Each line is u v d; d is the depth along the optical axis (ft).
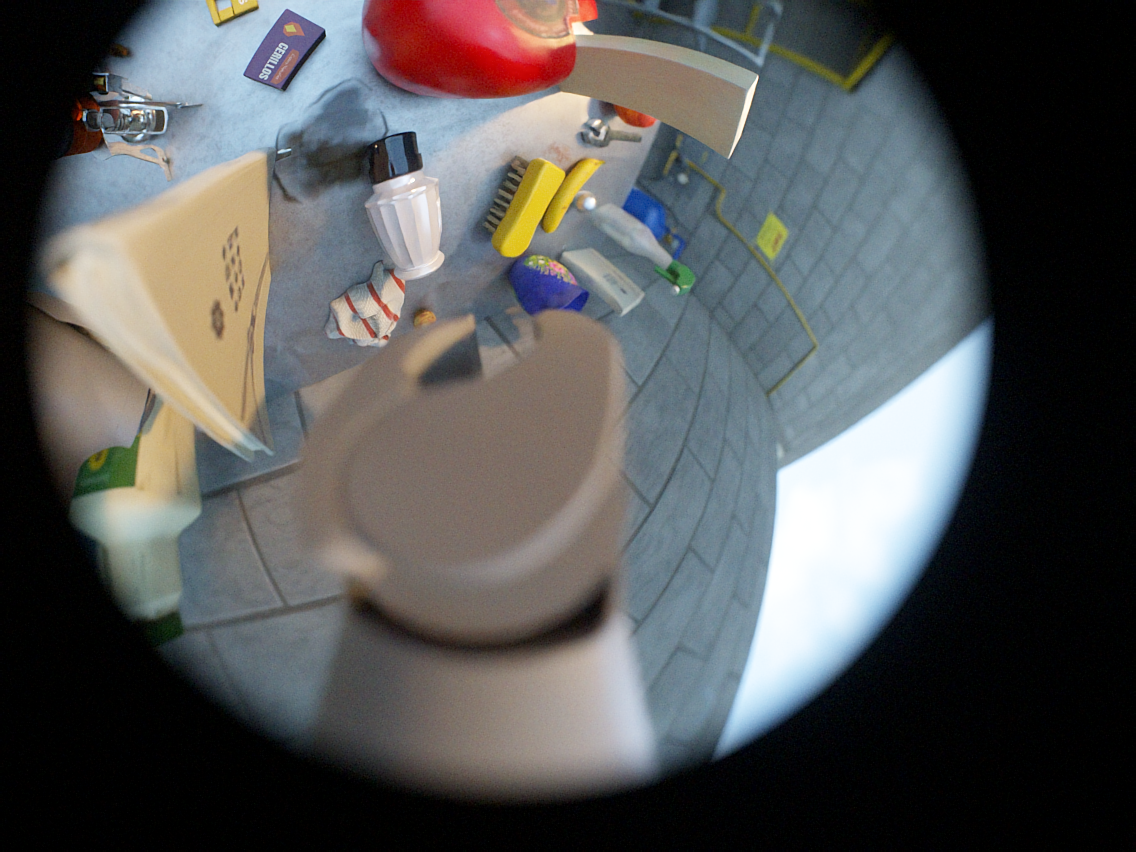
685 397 1.568
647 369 1.657
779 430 1.827
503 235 0.880
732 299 2.896
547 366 0.181
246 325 0.212
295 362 0.703
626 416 1.303
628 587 0.431
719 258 2.926
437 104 0.426
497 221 0.911
